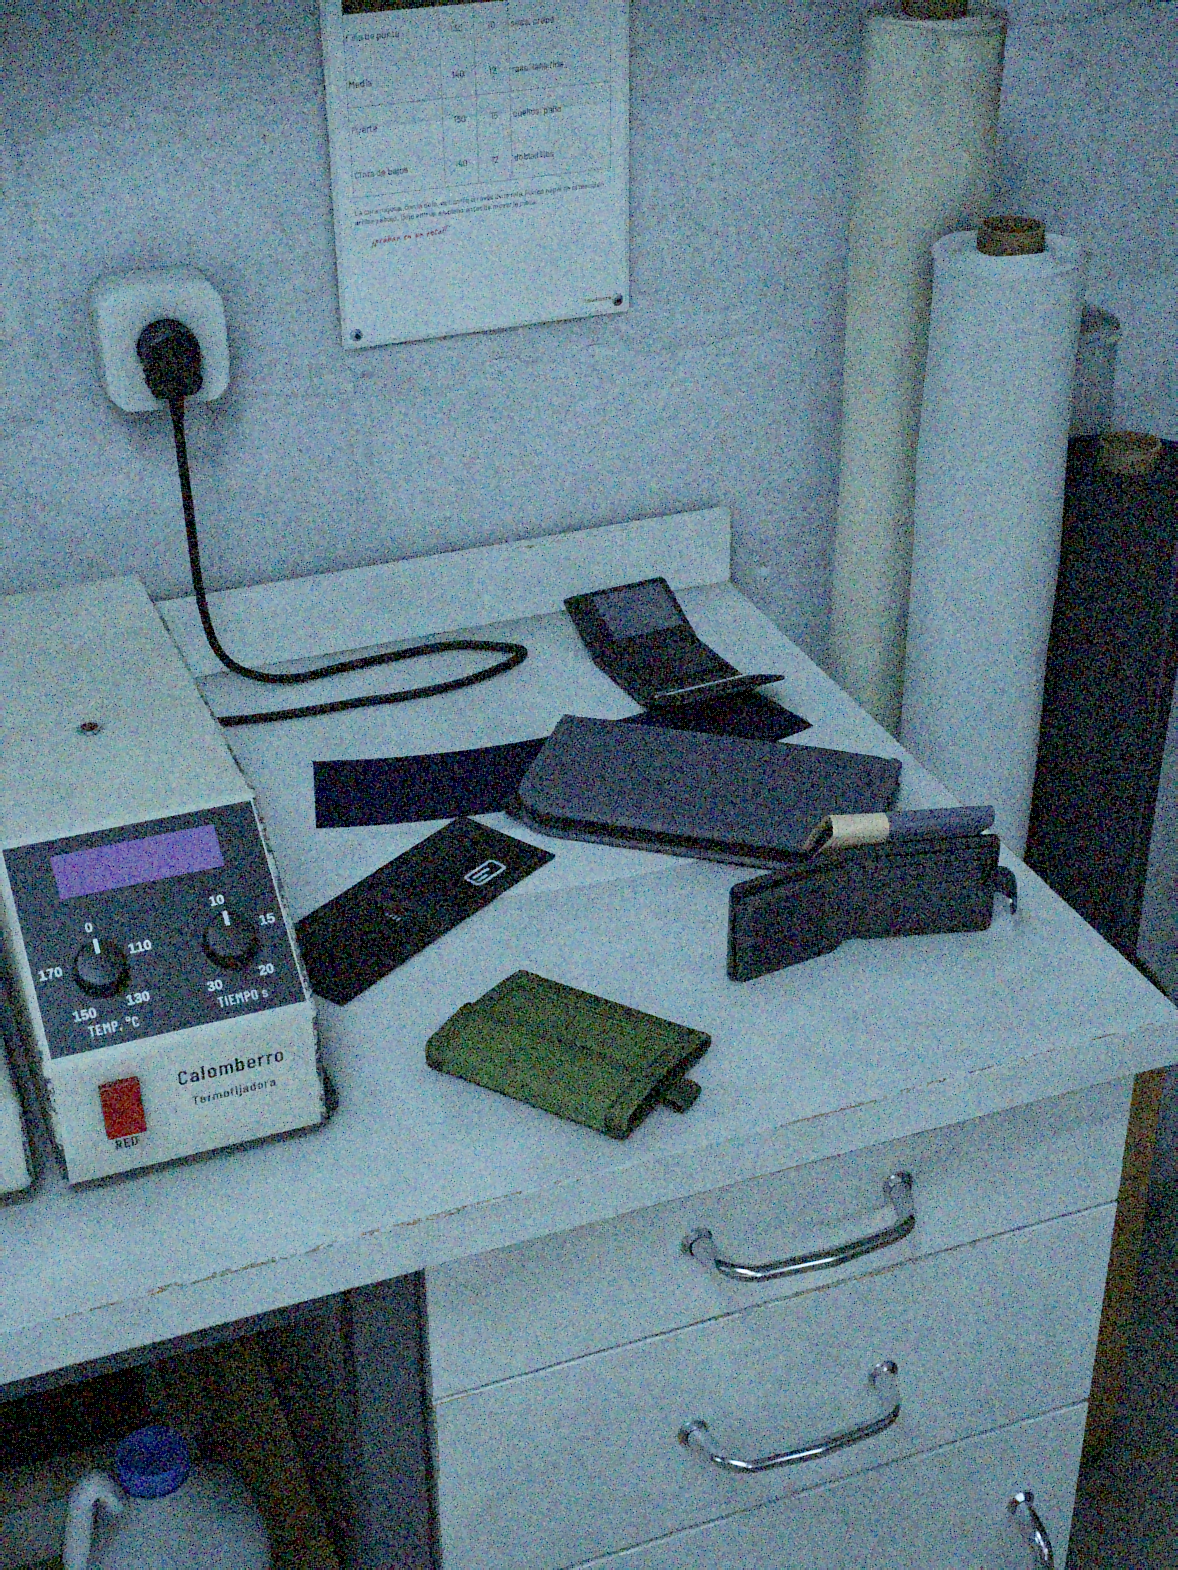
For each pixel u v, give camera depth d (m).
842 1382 1.379
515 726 1.582
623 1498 1.354
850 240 1.595
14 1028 1.281
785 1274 1.247
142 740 1.241
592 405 1.682
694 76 1.589
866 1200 1.308
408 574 1.672
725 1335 1.319
